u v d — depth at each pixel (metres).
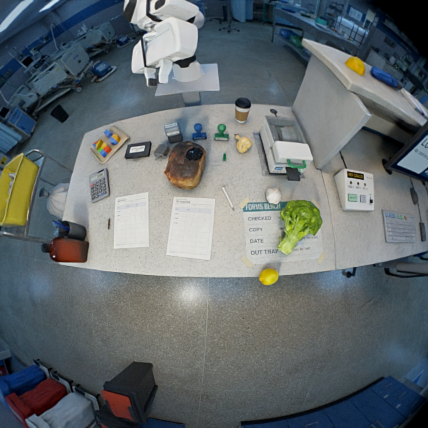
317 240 0.438
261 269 0.470
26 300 1.622
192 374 1.062
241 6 1.141
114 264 0.581
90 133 0.768
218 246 0.514
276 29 1.744
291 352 0.918
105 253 0.598
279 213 0.486
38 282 1.598
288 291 1.040
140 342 1.210
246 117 0.537
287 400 0.783
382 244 0.344
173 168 0.499
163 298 1.244
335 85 0.221
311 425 0.434
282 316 1.012
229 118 0.592
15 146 2.526
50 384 1.054
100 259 0.598
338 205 0.431
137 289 1.303
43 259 1.629
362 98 0.270
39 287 1.582
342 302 0.881
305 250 0.444
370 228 0.375
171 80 0.674
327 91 0.267
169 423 0.908
